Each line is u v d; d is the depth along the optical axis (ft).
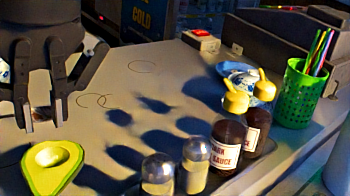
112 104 1.687
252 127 1.541
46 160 1.122
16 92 0.789
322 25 2.475
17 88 0.787
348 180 1.833
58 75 0.852
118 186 1.231
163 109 1.811
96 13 8.683
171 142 1.585
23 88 0.800
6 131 1.240
